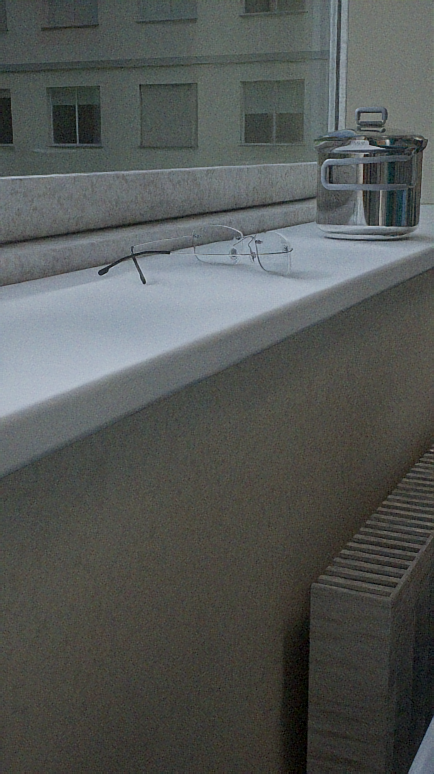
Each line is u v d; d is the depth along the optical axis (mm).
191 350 450
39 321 505
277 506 661
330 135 912
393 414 923
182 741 557
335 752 690
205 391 539
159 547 506
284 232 1013
